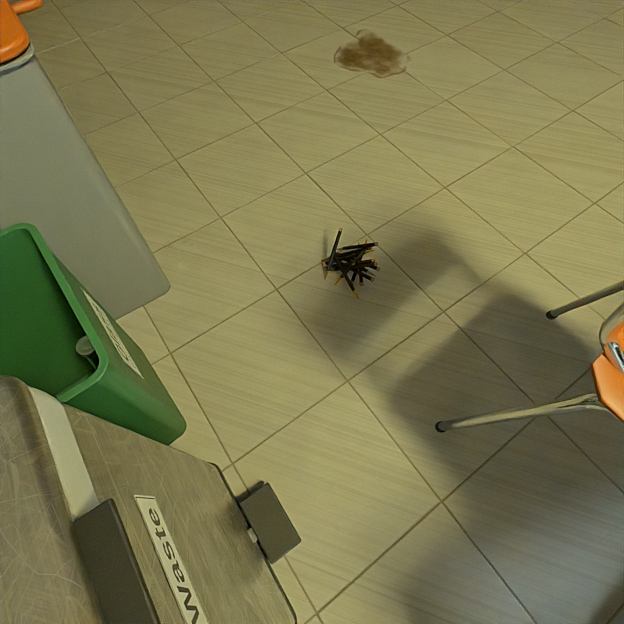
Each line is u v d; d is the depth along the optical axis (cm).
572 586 69.6
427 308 97.3
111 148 128.5
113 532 24.0
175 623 29.5
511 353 91.1
